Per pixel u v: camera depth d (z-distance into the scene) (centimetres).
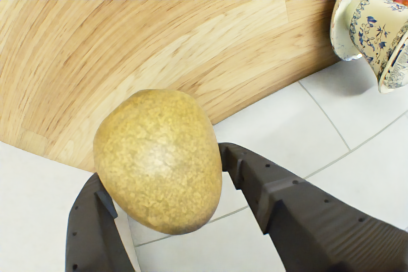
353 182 12.0
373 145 11.7
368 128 12.3
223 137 18.8
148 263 18.2
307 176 14.1
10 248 6.0
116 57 9.0
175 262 16.9
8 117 7.1
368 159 11.7
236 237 15.2
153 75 11.5
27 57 5.2
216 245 15.7
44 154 12.6
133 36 8.2
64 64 7.4
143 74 11.1
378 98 12.2
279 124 16.6
